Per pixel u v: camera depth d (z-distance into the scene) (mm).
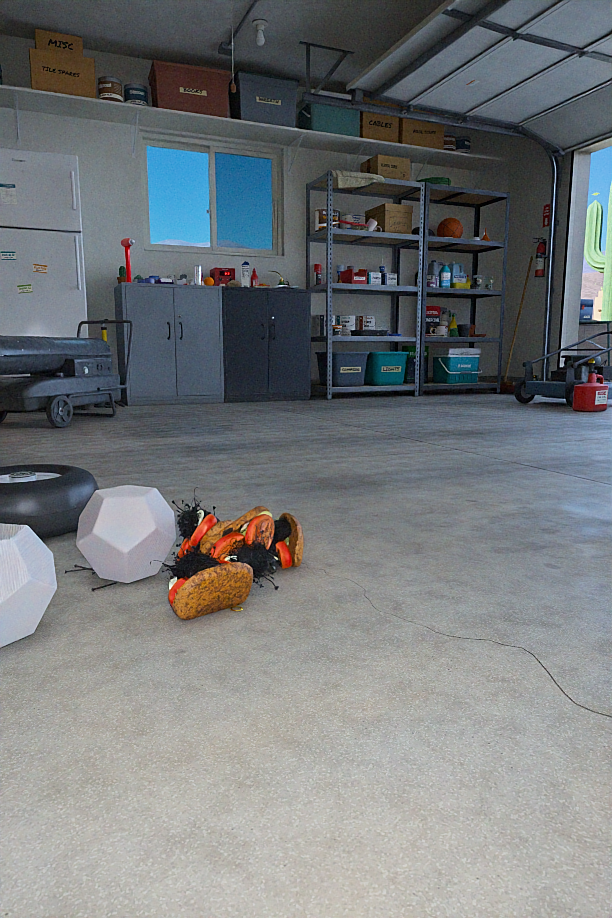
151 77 4682
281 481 1954
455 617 950
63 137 4655
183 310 4752
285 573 1141
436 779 590
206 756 625
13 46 4443
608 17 3579
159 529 1070
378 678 773
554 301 5803
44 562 890
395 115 4877
